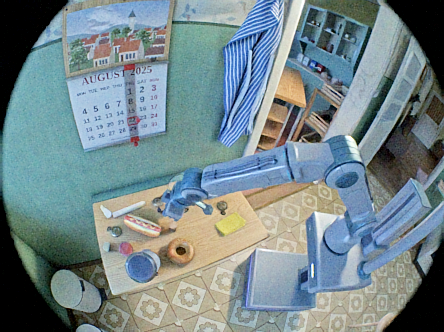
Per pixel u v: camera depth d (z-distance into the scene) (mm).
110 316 918
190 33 509
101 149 632
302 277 1141
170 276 603
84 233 879
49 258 842
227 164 453
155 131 703
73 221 777
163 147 786
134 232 685
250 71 615
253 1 499
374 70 1252
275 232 1703
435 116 4330
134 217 686
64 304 623
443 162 1451
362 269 601
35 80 328
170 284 1227
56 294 635
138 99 579
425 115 4789
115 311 960
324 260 644
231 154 1038
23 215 554
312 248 716
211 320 1088
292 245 1631
